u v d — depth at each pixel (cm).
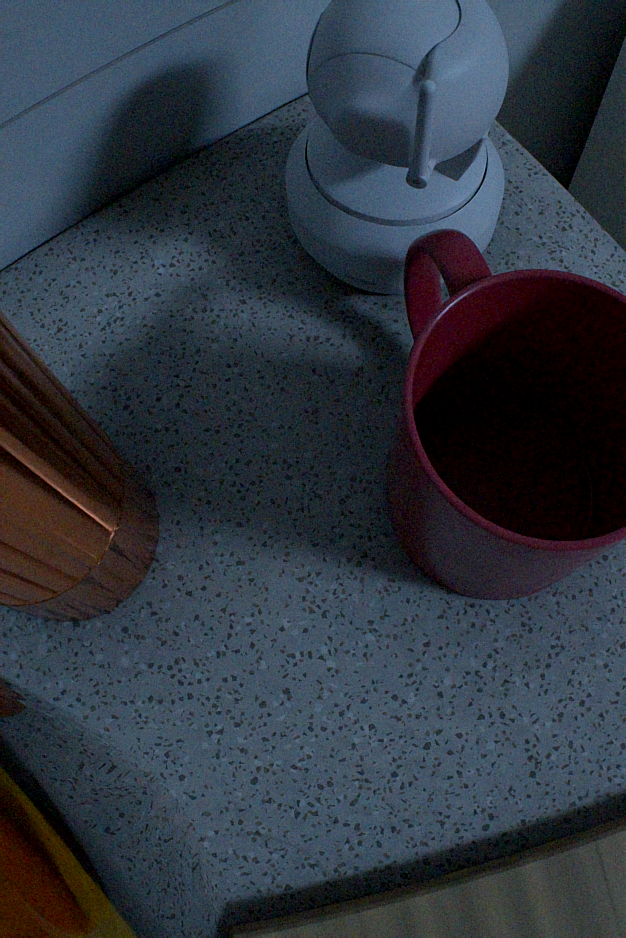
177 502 30.4
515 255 32.8
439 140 23.3
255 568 29.5
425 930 23.8
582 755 26.8
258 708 28.0
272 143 35.2
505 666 27.9
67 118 29.6
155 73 30.3
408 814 26.6
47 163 31.0
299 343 32.1
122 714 28.2
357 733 27.5
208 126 35.0
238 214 34.1
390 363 31.6
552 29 43.3
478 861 25.9
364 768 27.2
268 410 31.3
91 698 28.4
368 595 29.0
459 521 20.5
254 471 30.6
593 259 32.6
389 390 31.3
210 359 32.1
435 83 21.7
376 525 29.7
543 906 23.8
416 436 20.5
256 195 34.4
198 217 34.2
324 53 22.8
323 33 22.8
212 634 28.9
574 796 26.4
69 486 20.4
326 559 29.5
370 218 27.9
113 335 32.7
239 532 29.9
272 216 34.0
